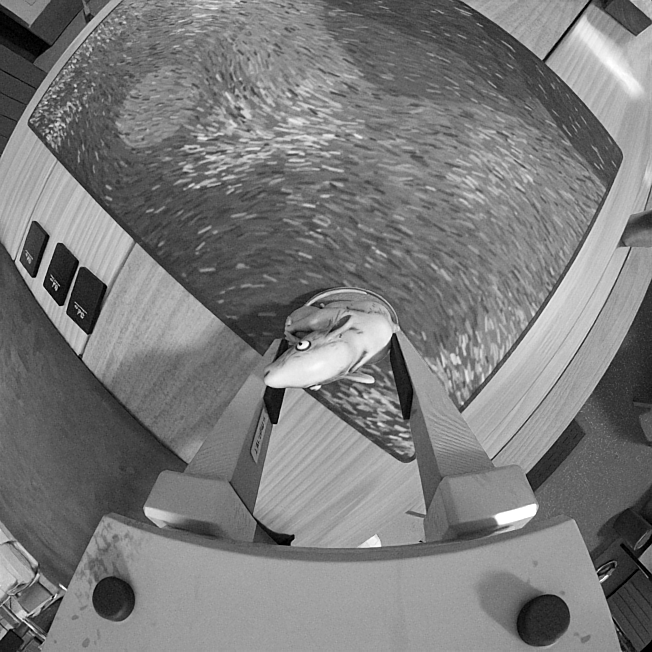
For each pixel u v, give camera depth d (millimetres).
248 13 117
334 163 130
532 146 119
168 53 123
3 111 684
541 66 108
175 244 141
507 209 127
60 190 143
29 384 166
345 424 151
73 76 127
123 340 154
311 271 138
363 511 159
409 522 333
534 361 139
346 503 159
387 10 111
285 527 165
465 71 115
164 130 132
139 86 128
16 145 140
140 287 148
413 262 134
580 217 122
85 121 133
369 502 158
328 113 126
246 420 68
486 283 133
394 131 125
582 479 946
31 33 624
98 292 146
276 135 130
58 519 194
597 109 109
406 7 110
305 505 161
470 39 110
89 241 147
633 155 111
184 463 161
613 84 101
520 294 132
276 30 119
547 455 937
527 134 118
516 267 131
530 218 126
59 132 135
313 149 130
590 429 906
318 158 130
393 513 158
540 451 454
